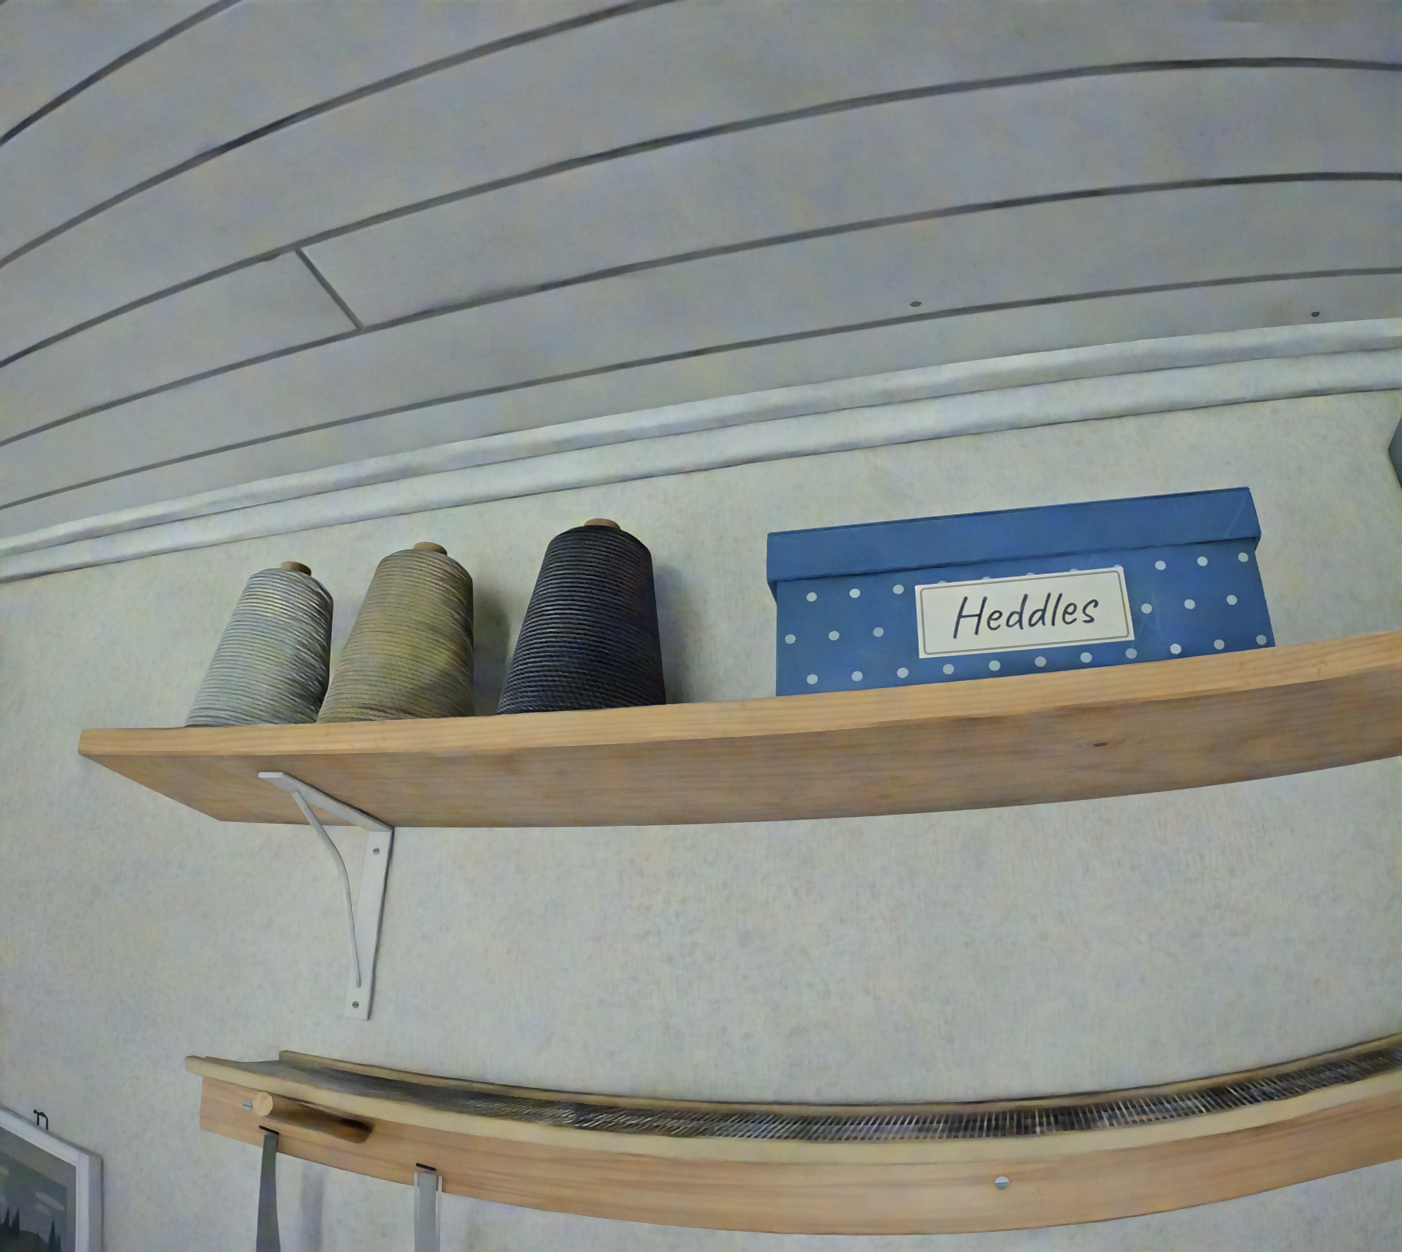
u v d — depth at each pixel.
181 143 0.557
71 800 0.844
